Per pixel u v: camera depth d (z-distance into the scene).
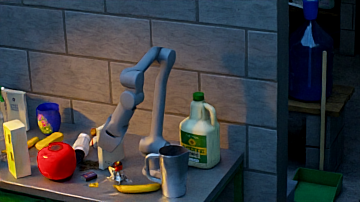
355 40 7.025
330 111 5.107
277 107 3.624
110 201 3.428
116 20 3.765
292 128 5.955
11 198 3.653
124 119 3.397
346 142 5.739
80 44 3.881
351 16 6.939
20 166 3.603
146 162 3.426
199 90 3.734
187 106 3.783
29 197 3.612
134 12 3.717
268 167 3.736
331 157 5.288
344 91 5.337
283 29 3.565
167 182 3.413
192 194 3.454
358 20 7.042
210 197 3.467
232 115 3.713
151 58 3.417
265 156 3.722
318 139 5.213
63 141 3.903
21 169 3.609
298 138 5.820
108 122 3.435
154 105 3.547
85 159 3.746
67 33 3.887
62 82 3.996
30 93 4.094
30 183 3.575
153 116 3.554
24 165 3.610
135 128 3.931
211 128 3.575
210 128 3.573
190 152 3.623
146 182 3.552
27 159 3.609
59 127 3.957
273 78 3.575
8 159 3.643
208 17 3.591
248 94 3.647
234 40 3.582
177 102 3.795
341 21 6.988
